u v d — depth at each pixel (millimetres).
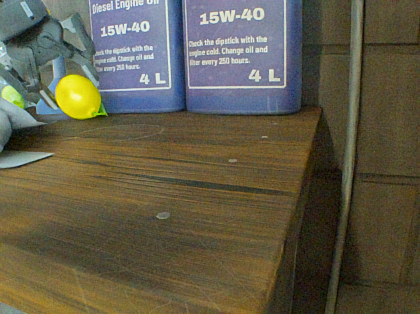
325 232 597
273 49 383
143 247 102
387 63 481
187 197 145
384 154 520
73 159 219
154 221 121
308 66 531
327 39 507
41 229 114
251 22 379
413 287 561
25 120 307
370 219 557
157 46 445
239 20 383
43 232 112
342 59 507
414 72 469
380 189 537
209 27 401
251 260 93
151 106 470
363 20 478
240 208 131
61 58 562
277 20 373
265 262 92
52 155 232
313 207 594
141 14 435
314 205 592
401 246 547
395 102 492
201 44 413
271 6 368
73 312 97
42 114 548
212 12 393
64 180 172
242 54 394
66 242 105
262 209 129
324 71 523
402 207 530
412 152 501
